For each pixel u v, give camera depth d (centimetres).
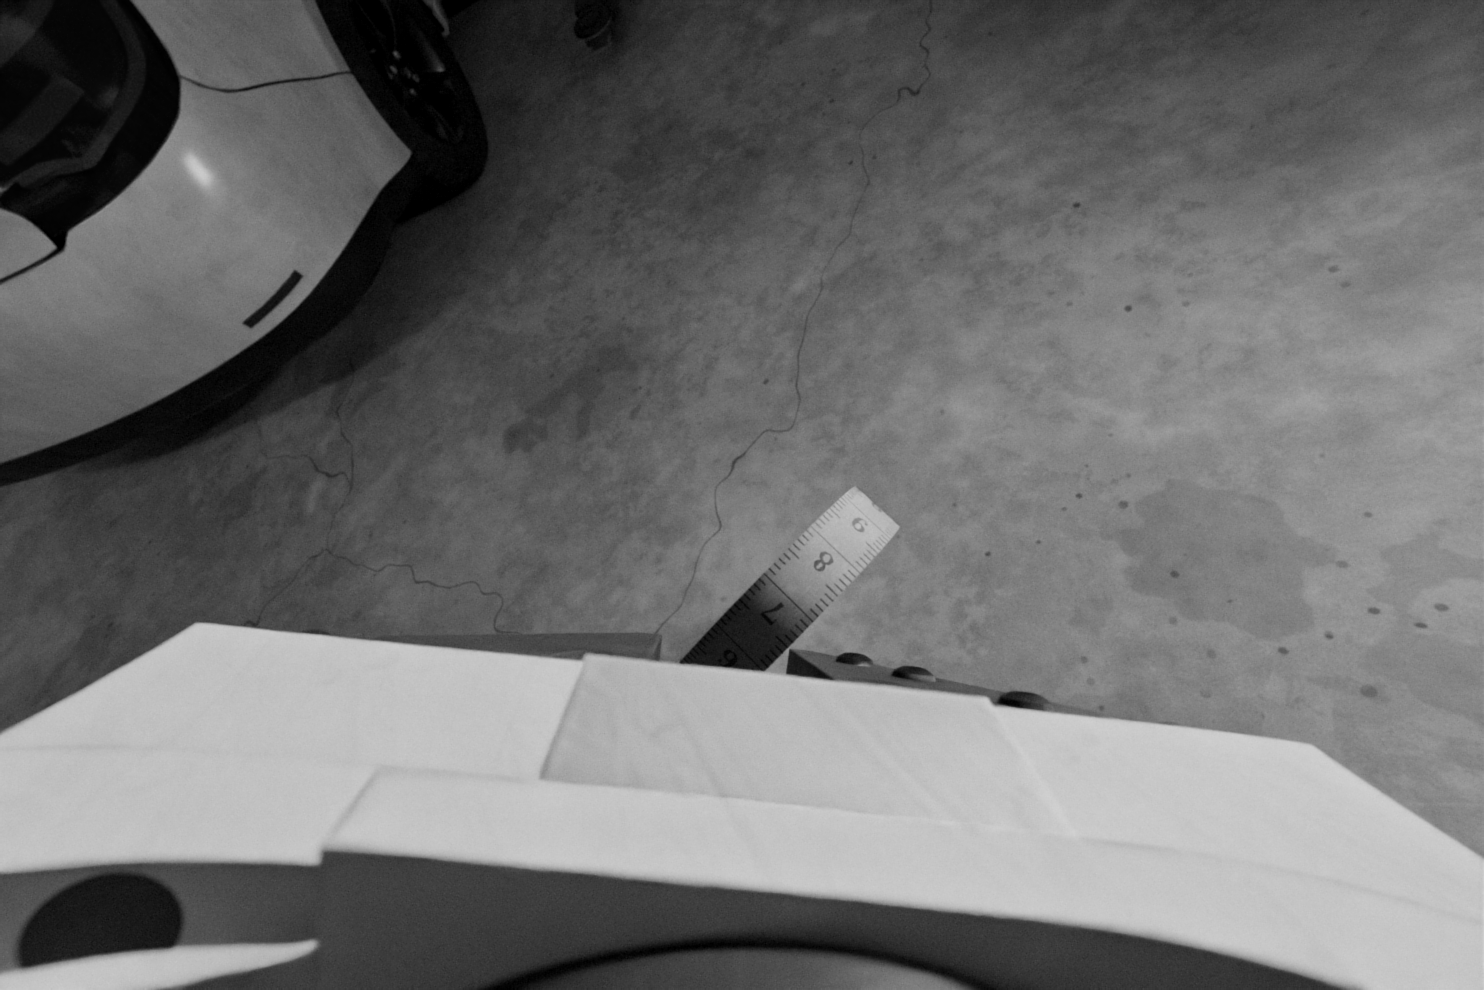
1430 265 123.4
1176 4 162.9
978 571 130.3
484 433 195.4
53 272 158.1
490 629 167.9
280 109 171.7
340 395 227.4
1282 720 105.8
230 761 5.6
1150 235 143.4
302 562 202.7
